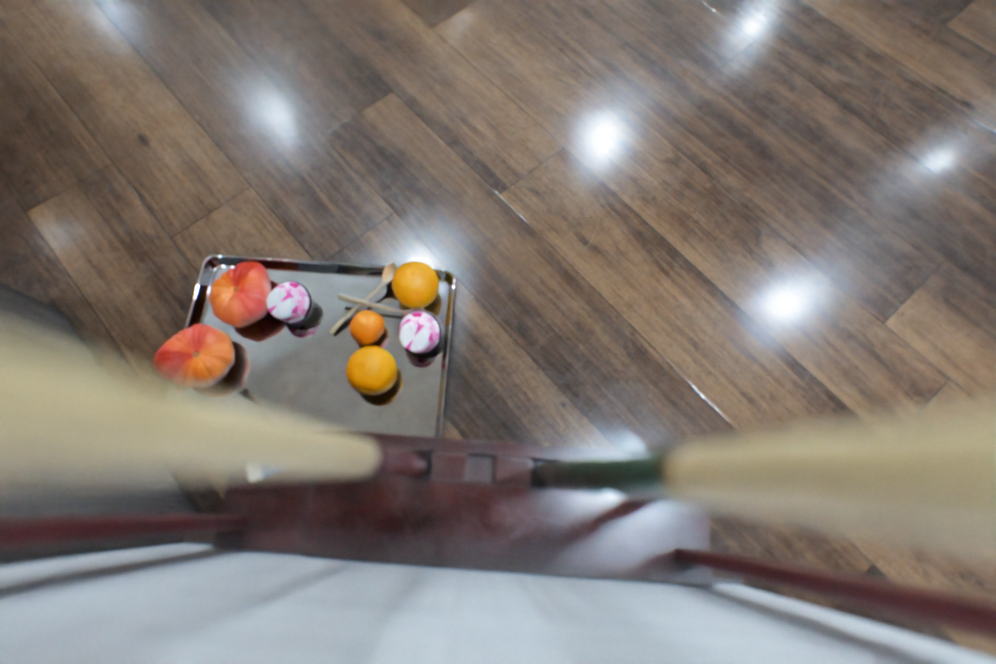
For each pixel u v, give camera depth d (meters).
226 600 0.319
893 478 0.095
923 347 0.918
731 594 0.539
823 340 0.918
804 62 1.129
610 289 0.941
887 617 0.777
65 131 1.026
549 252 0.962
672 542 0.602
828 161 1.045
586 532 0.604
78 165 1.002
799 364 0.903
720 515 0.818
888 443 0.099
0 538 0.285
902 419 0.875
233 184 0.996
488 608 0.360
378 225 0.973
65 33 1.107
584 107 1.075
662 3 1.178
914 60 1.136
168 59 1.092
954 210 1.013
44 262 0.933
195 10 1.139
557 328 0.914
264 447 0.142
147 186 0.990
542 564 0.592
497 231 0.974
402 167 1.016
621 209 0.996
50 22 1.115
